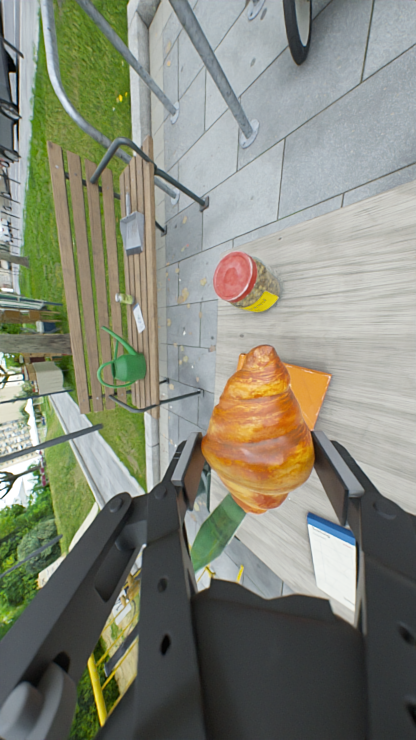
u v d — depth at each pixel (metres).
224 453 0.087
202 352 1.477
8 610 9.112
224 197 1.159
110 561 0.069
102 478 4.565
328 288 0.241
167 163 1.487
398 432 0.212
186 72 1.244
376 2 0.641
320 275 0.246
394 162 0.657
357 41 0.683
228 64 1.035
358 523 0.061
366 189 0.715
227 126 1.086
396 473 0.217
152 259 1.052
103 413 3.327
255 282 0.213
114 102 1.722
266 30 0.884
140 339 1.269
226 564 1.599
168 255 1.627
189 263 1.455
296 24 0.662
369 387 0.225
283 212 0.932
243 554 1.438
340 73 0.725
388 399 0.214
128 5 1.408
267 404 0.081
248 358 0.084
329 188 0.793
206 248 1.314
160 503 0.070
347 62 0.708
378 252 0.205
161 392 2.008
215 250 1.260
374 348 0.217
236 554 1.494
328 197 0.799
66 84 2.484
